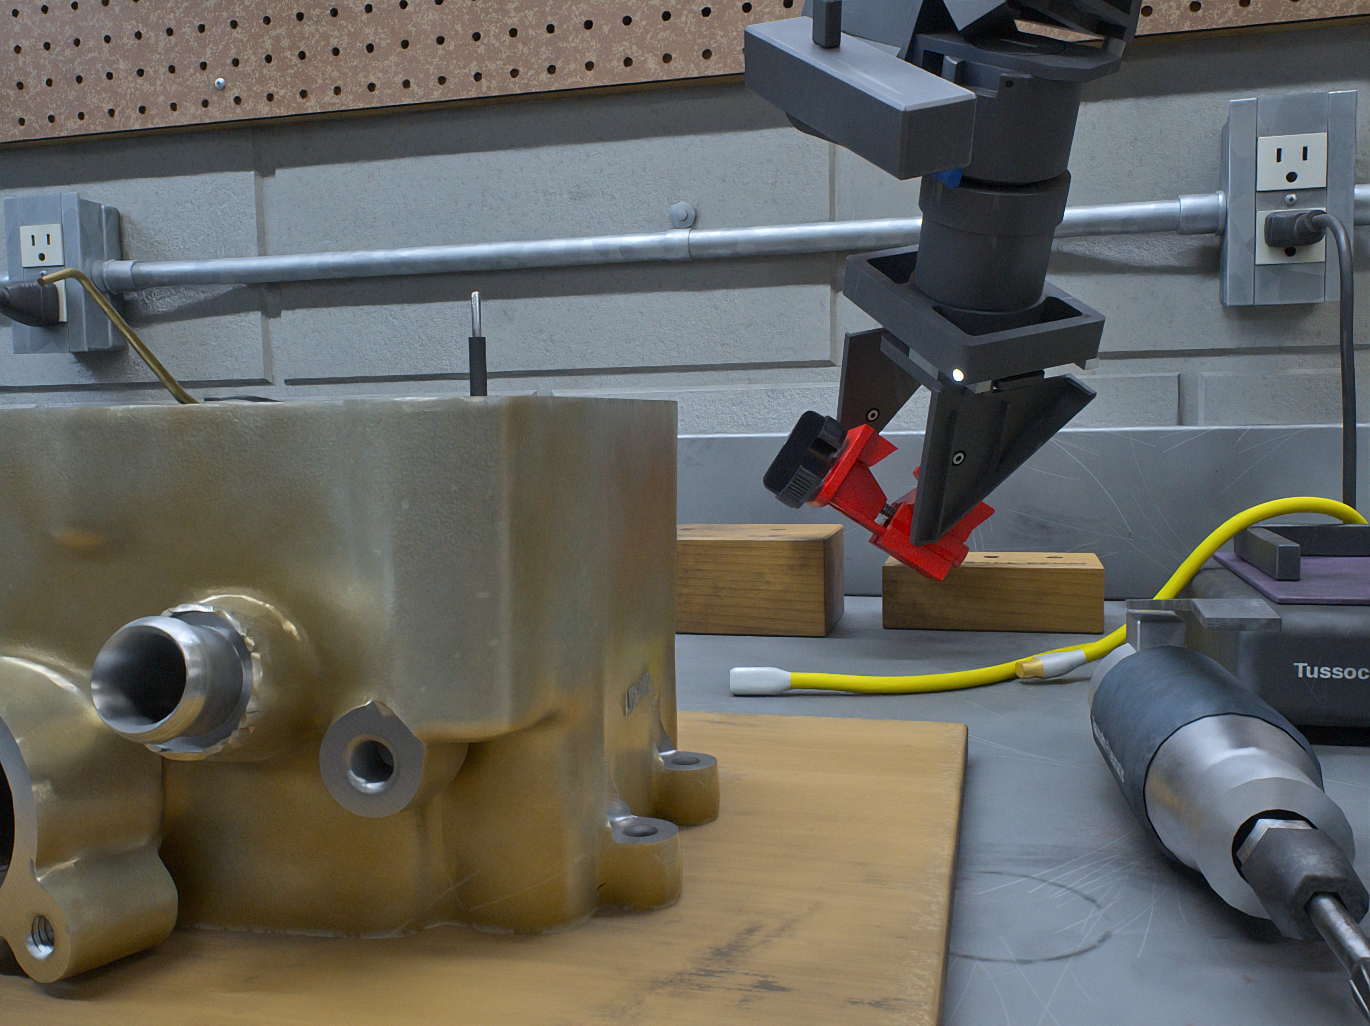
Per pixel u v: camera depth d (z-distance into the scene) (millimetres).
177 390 659
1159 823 281
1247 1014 226
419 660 209
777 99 493
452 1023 204
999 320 523
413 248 826
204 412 221
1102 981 240
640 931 239
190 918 245
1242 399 716
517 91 788
